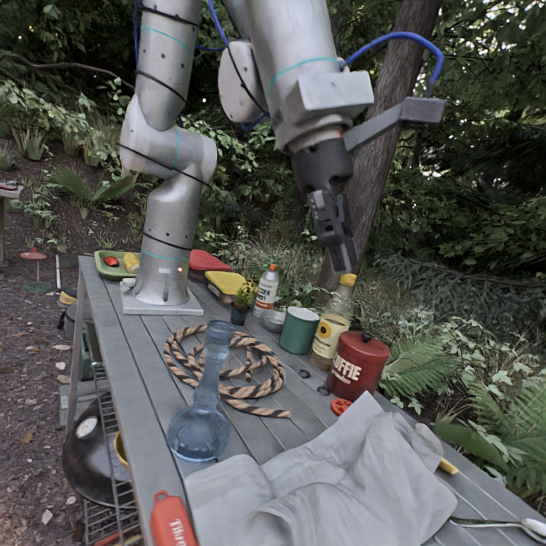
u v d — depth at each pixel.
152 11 0.574
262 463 0.390
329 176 0.365
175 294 0.771
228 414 0.462
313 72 0.343
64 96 5.073
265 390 0.523
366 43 6.090
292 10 0.336
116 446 0.578
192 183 0.710
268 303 0.854
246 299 0.769
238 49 0.410
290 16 0.337
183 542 0.266
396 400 1.964
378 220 5.053
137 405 0.438
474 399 1.799
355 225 2.670
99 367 1.614
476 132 7.336
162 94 0.616
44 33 4.591
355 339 0.582
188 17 0.591
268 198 6.698
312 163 0.368
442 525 0.368
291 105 0.341
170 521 0.279
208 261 1.112
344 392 0.563
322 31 0.346
